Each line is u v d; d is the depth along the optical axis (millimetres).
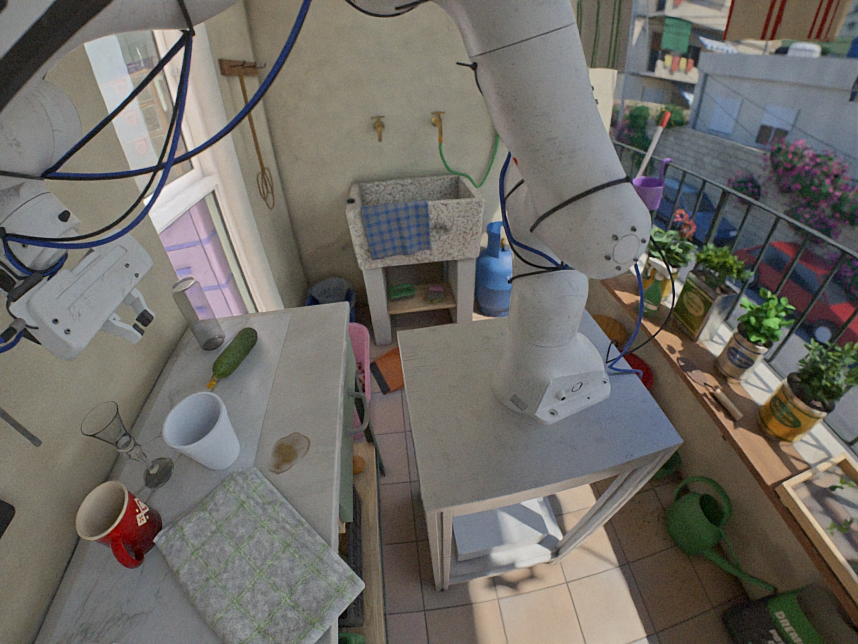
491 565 914
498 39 237
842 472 588
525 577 985
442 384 609
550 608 894
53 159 221
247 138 1254
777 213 774
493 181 1842
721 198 979
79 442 423
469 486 456
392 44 1340
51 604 292
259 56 1285
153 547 376
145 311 368
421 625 889
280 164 1640
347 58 1358
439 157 1728
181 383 638
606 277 324
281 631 300
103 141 506
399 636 863
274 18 1189
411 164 1737
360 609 744
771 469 654
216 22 915
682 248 1119
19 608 257
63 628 272
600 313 1797
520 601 924
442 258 1621
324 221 1882
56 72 377
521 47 236
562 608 888
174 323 753
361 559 857
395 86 1471
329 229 1917
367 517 981
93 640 270
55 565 324
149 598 321
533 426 526
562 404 543
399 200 1818
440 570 751
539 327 451
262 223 1419
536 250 427
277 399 603
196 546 372
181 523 396
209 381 641
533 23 220
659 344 1071
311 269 2066
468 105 1563
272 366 670
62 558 338
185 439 472
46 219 244
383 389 1702
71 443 407
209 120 1056
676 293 1295
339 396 606
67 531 360
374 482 1077
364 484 1072
